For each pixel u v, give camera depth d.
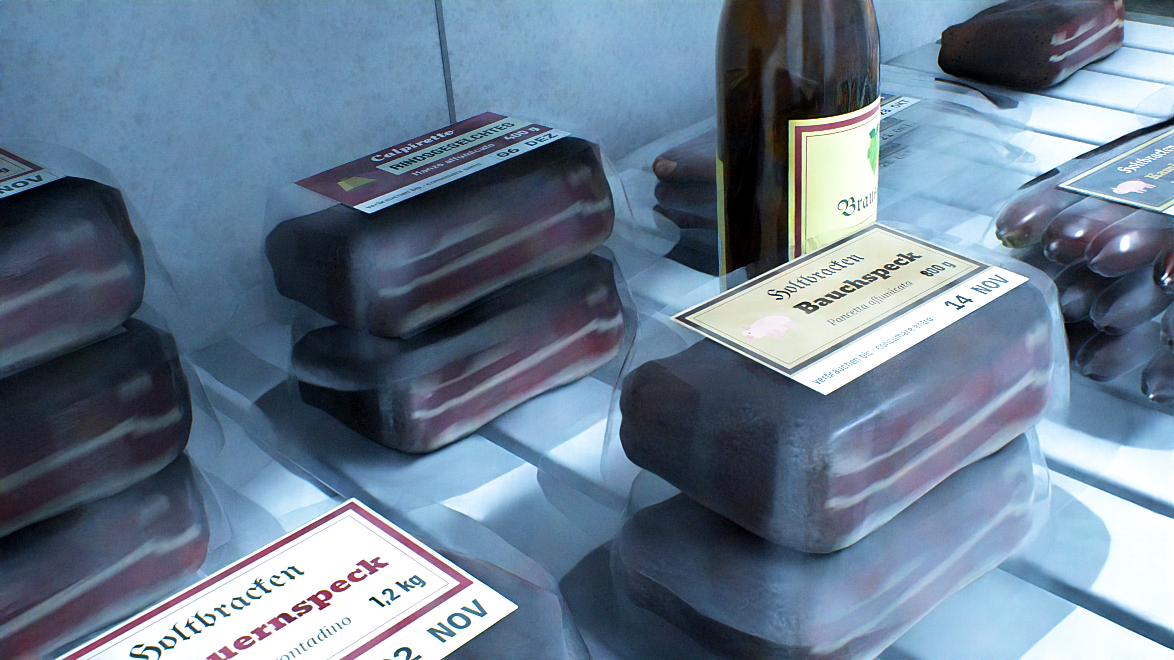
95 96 0.588
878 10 0.978
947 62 0.893
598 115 0.809
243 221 0.660
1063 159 0.763
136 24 0.591
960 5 1.052
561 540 0.477
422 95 0.713
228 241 0.657
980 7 1.074
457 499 0.505
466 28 0.720
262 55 0.639
